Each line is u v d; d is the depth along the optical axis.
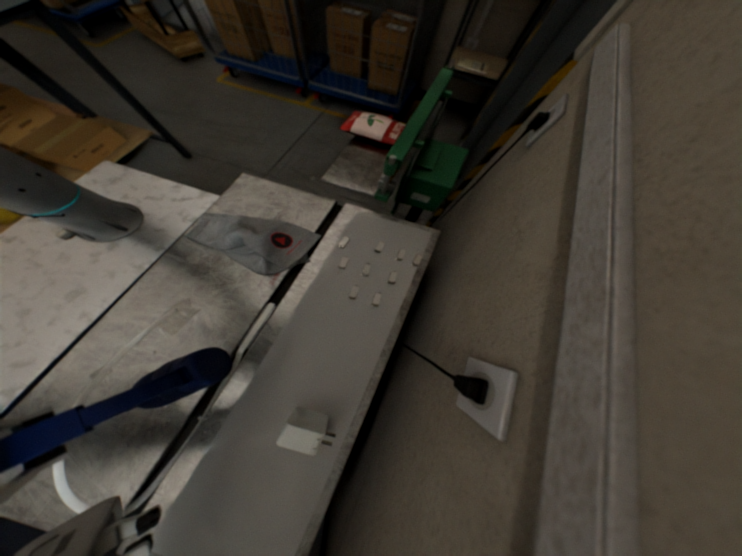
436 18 1.377
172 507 0.319
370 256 0.496
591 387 0.141
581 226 0.212
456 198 0.930
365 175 0.611
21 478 0.167
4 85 1.109
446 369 0.350
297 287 0.458
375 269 0.486
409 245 0.516
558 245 0.253
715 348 0.114
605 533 0.109
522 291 0.272
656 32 0.271
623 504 0.112
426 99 0.486
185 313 0.419
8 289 0.461
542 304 0.233
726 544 0.088
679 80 0.210
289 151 1.560
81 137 1.131
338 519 0.463
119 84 1.002
